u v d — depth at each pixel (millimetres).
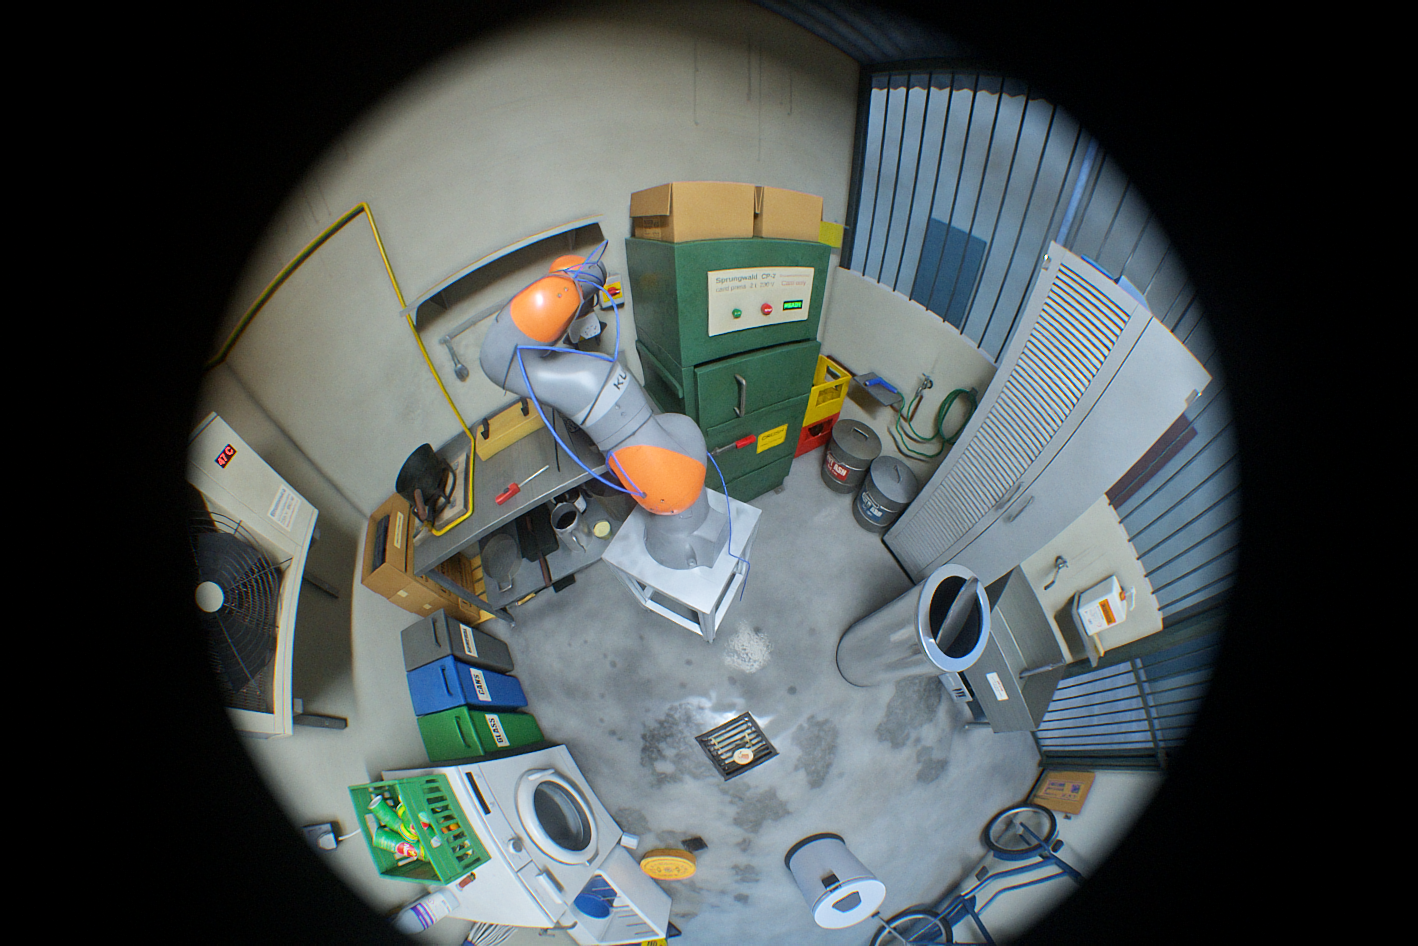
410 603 891
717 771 1052
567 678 1279
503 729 808
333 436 456
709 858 704
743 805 919
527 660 1305
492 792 408
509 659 1264
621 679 1303
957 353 959
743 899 495
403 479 731
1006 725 633
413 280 403
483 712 762
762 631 1445
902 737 1038
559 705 1190
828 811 846
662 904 422
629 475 577
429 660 728
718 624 1337
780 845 741
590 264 579
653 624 1465
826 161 651
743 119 417
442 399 838
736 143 530
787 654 1376
